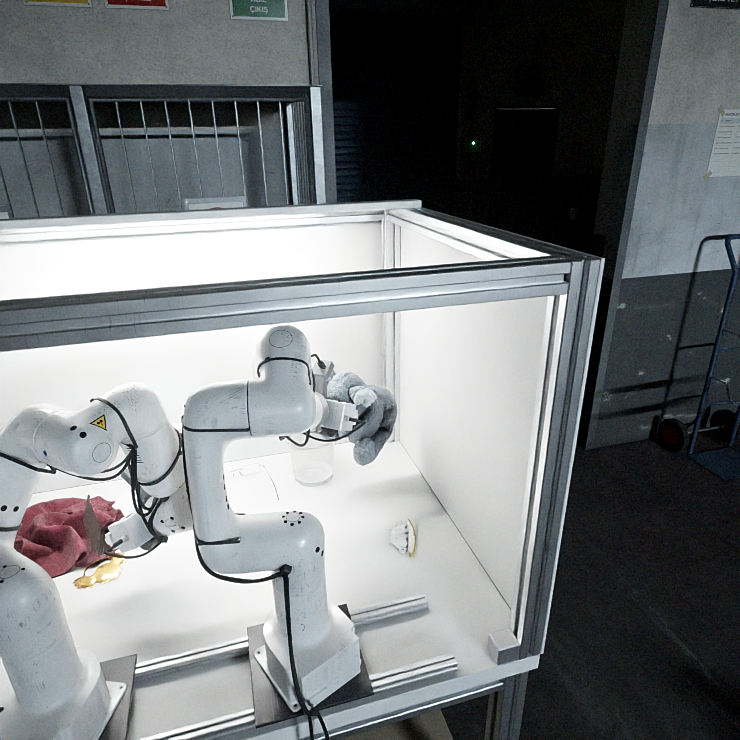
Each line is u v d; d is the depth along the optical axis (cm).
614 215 259.8
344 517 122.3
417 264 121.6
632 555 227.7
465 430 107.1
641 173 248.2
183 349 129.9
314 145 151.2
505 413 90.1
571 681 175.3
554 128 683.0
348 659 80.2
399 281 56.8
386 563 108.7
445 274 58.0
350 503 127.0
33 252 113.3
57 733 68.3
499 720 94.9
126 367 127.8
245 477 137.8
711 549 230.1
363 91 602.1
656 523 246.3
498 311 88.1
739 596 206.3
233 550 71.7
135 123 188.4
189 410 67.9
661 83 234.1
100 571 107.0
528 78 650.7
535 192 709.3
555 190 715.8
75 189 191.2
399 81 608.1
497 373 91.1
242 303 53.1
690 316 288.6
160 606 99.6
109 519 117.4
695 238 270.1
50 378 123.9
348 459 144.7
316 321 136.7
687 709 166.0
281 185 208.9
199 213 103.1
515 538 92.2
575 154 703.6
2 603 64.0
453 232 91.8
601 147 709.8
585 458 297.5
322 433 103.2
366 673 83.3
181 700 82.6
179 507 86.5
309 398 69.8
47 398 125.4
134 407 74.2
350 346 141.9
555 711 166.2
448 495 120.9
